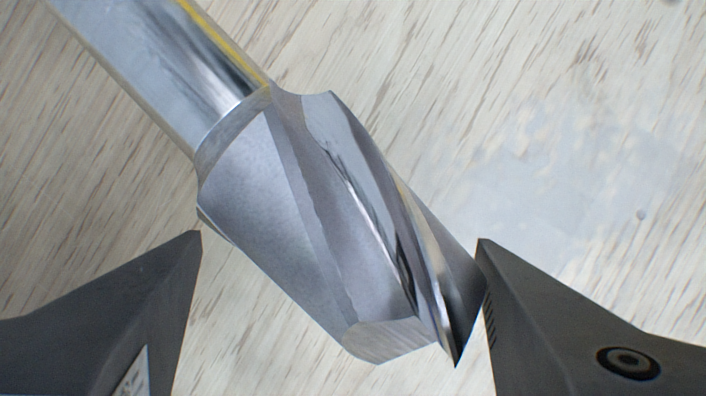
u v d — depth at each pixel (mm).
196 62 120
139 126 219
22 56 216
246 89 121
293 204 115
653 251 228
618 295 228
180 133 123
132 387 88
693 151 227
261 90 123
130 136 219
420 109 222
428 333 126
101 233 220
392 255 119
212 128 120
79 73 217
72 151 219
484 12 221
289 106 130
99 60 128
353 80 221
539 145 224
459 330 110
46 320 89
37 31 216
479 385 228
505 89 223
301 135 125
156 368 101
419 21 220
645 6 223
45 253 220
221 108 119
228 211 119
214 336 224
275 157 115
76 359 79
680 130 226
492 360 116
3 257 220
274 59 219
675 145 226
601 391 77
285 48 219
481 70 222
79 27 125
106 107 218
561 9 222
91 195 220
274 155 115
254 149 115
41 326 87
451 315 110
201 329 224
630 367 80
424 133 223
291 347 225
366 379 227
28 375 76
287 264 118
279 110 122
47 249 220
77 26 125
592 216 226
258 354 225
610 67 224
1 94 217
